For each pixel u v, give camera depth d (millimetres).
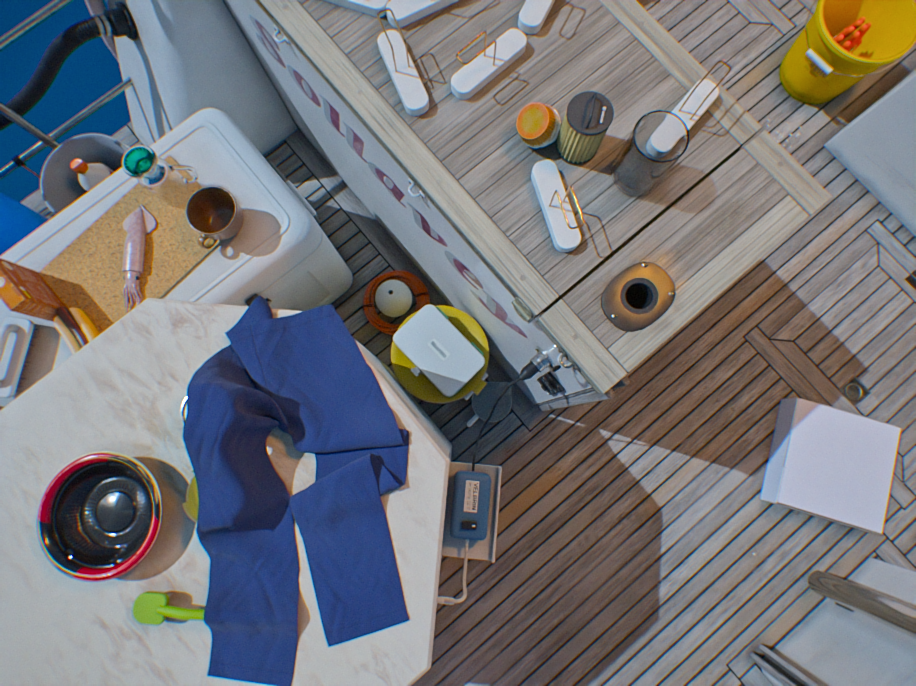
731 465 1608
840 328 1666
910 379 1640
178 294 1196
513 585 1563
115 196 1232
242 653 812
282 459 857
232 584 821
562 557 1573
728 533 1579
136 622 822
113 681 810
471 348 1343
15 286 1065
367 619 817
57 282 1197
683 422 1628
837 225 1714
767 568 1564
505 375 1654
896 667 1222
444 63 911
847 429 1538
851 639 1371
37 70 1400
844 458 1527
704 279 851
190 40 1330
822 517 1518
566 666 1530
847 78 1615
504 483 1606
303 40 920
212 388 759
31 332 1150
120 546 837
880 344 1657
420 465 853
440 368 1337
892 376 1642
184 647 817
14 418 870
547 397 1356
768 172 878
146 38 1376
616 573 1565
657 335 839
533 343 1066
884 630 1325
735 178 876
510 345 1288
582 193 875
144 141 1758
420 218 1143
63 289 1194
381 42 896
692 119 870
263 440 841
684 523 1584
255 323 871
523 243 863
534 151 887
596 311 845
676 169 879
